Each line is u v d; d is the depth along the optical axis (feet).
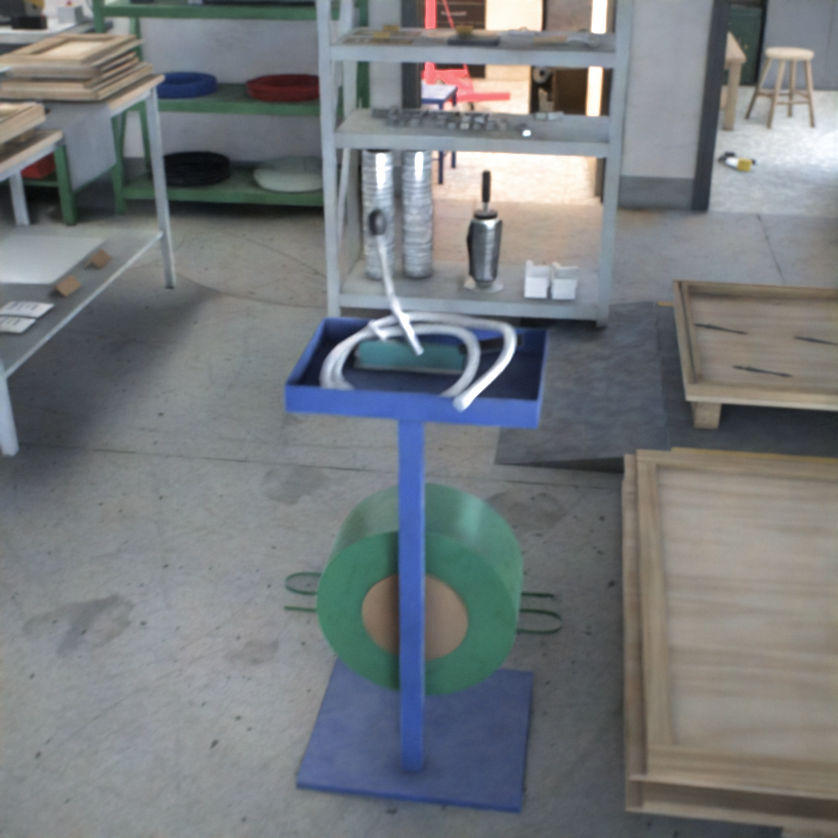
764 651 7.778
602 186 18.441
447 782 7.192
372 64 17.942
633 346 12.910
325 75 12.670
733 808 6.788
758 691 7.415
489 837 6.876
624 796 7.166
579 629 8.678
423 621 6.804
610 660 8.351
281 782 7.280
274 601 9.001
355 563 6.801
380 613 6.925
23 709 7.881
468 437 11.422
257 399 12.191
